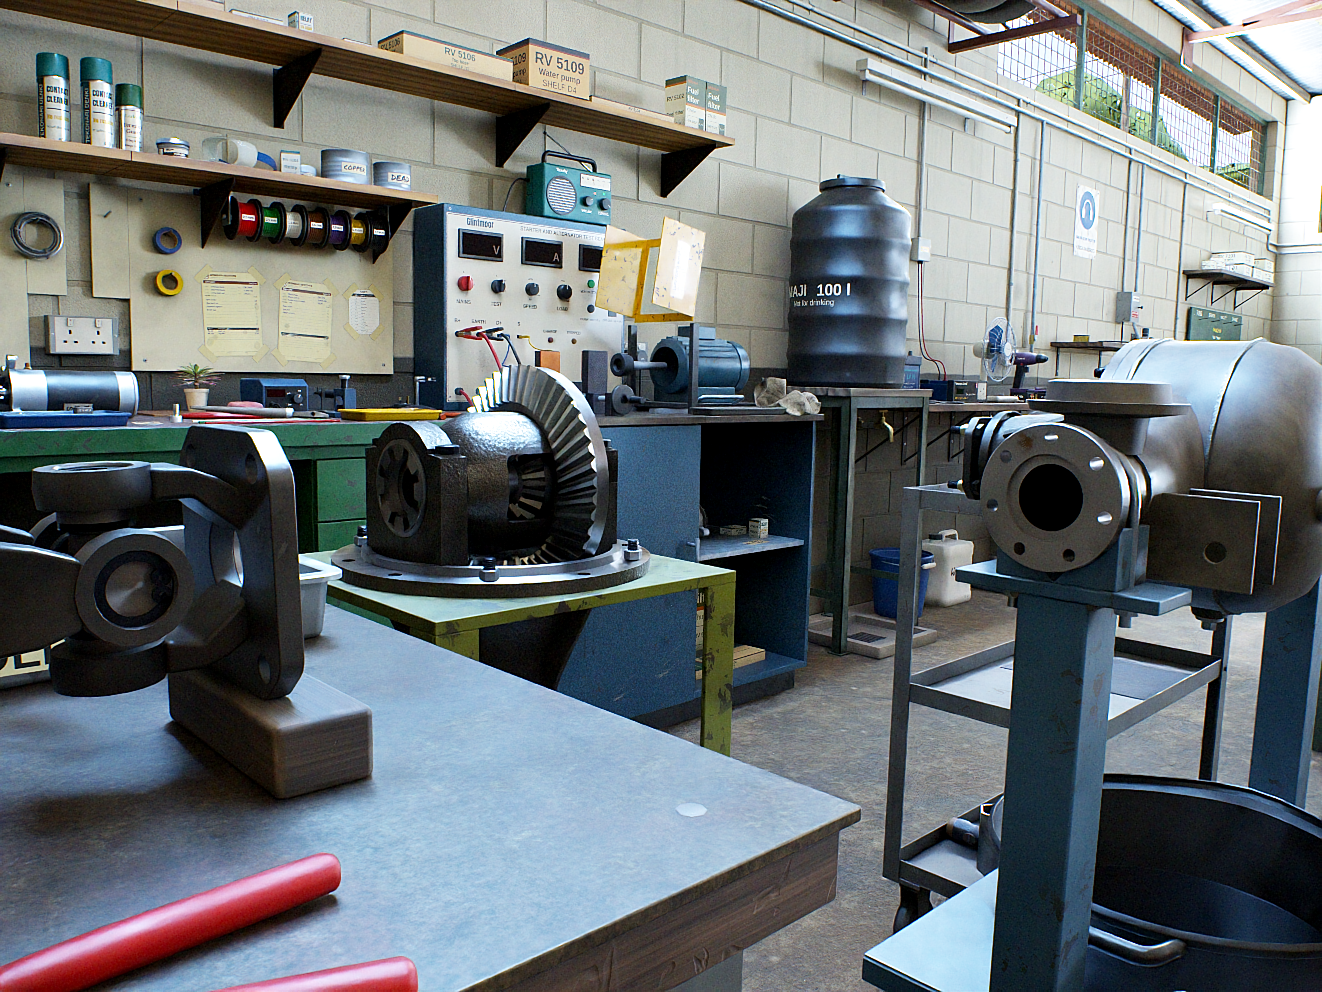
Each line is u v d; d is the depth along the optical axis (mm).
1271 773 1338
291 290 2668
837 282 3728
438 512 786
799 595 3314
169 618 353
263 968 265
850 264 3710
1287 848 1132
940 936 1080
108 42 2320
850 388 3640
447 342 2834
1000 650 2004
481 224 2870
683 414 2942
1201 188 6949
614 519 908
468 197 3030
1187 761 2743
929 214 4718
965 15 4373
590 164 3330
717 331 3822
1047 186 5482
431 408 2632
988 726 3011
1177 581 840
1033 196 5386
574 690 2625
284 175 2380
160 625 351
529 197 3079
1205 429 910
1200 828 1205
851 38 4131
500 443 831
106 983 255
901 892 1807
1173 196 6710
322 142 2704
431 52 2601
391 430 830
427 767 406
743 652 3289
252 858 325
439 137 2941
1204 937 868
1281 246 8328
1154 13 6246
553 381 866
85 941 253
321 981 238
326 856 301
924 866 1816
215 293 2534
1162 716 3120
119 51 2339
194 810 360
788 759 2724
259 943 276
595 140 3334
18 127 2214
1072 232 5737
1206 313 7236
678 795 384
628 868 326
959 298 4972
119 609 344
